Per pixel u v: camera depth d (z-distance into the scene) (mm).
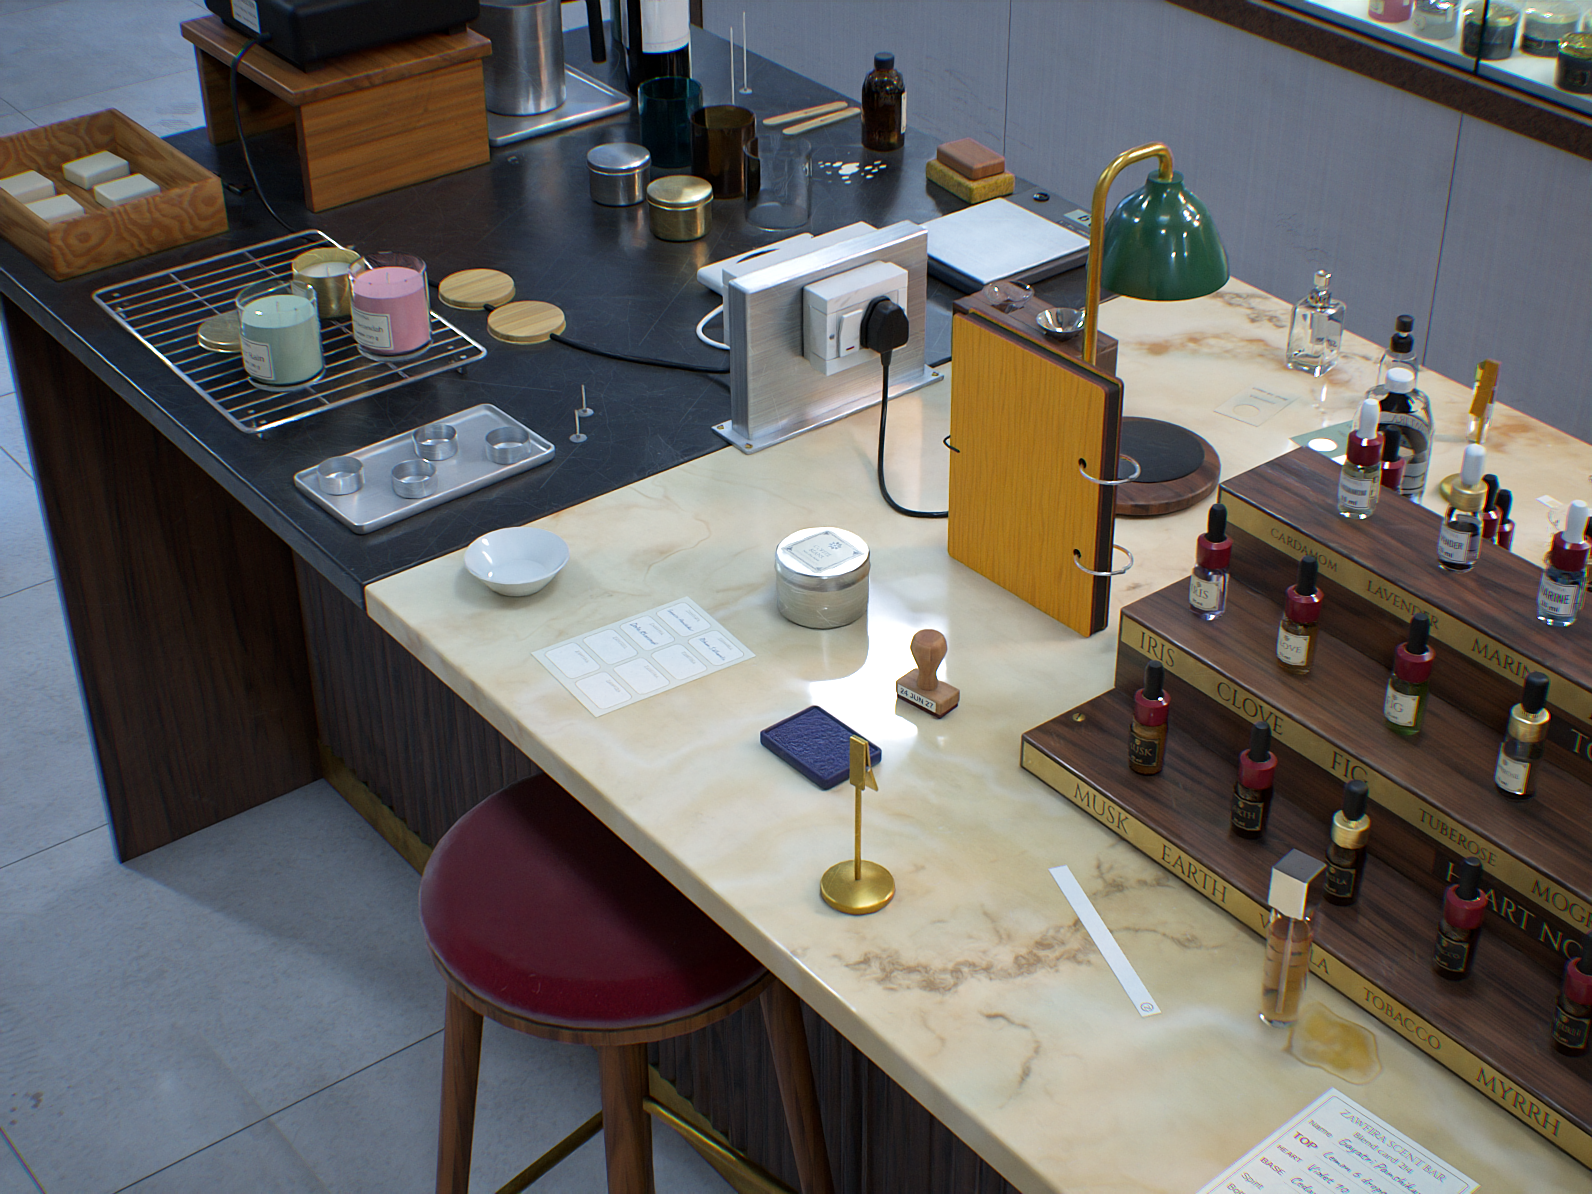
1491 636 1545
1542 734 1481
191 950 2910
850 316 2031
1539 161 3506
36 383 2675
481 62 2545
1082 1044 1473
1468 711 1585
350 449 2090
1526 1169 1385
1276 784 1627
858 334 2054
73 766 3218
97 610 2856
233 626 2991
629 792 1684
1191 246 1893
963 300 2191
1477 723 1579
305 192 2500
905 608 1876
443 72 2521
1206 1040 1475
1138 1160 1393
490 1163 2618
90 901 2987
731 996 1950
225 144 2657
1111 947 1545
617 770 1705
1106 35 4140
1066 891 1592
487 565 1913
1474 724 1578
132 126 2555
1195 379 2187
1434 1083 1443
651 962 1928
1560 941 1463
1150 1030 1482
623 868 2024
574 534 1971
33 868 3041
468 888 2006
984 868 1613
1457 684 1584
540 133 2669
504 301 2323
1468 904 1442
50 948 2915
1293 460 1729
